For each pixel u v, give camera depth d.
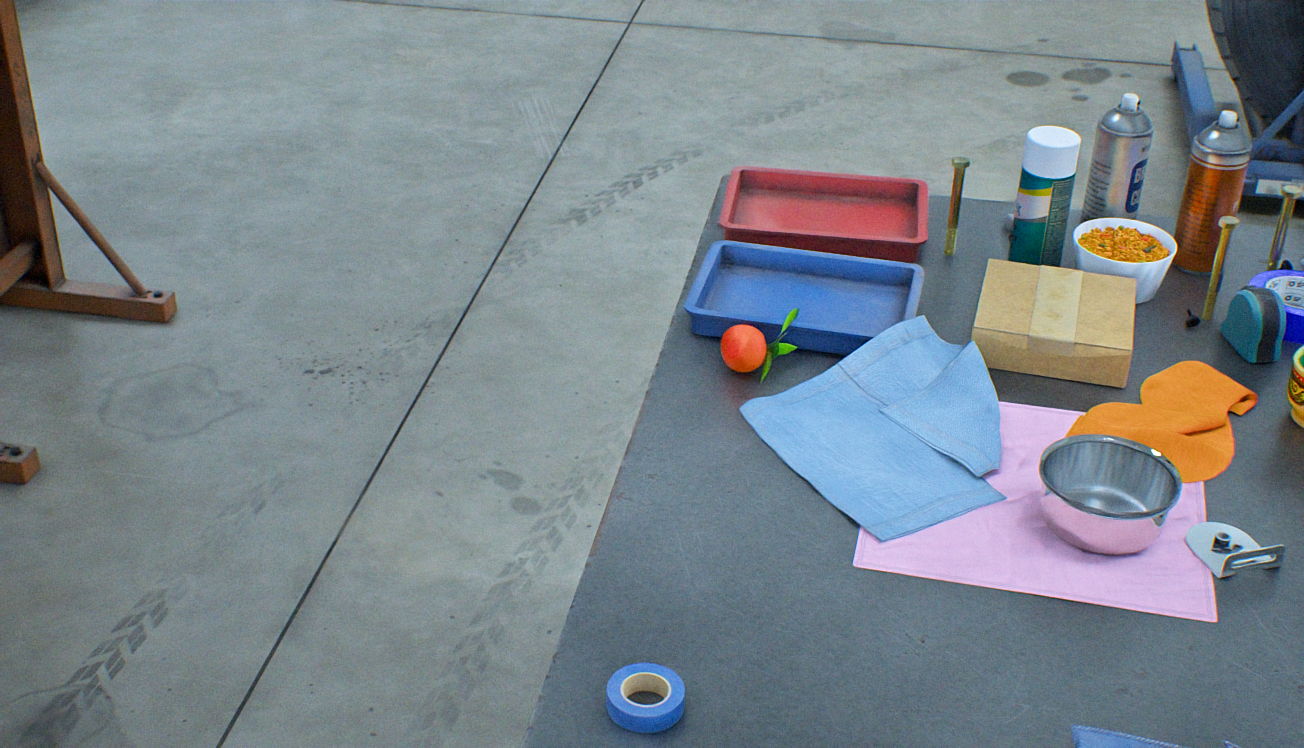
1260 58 4.083
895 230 2.133
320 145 4.449
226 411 3.342
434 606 2.832
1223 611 1.501
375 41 5.112
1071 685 1.417
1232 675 1.429
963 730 1.370
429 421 3.316
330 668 2.698
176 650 2.732
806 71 4.928
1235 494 1.655
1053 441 1.731
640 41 5.130
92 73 4.872
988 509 1.629
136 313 3.640
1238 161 1.964
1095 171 2.048
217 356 3.522
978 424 1.726
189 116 4.608
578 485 3.135
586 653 1.447
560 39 5.139
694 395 1.803
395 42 5.106
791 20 5.299
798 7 5.403
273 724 2.588
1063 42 5.150
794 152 4.434
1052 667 1.436
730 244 2.029
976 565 1.554
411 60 4.979
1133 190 2.043
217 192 4.199
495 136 4.508
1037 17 5.340
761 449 1.716
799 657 1.444
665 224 4.066
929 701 1.399
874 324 1.928
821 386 1.812
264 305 3.710
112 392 3.399
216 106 4.670
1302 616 1.496
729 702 1.396
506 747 2.549
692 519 1.613
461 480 3.146
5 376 3.448
